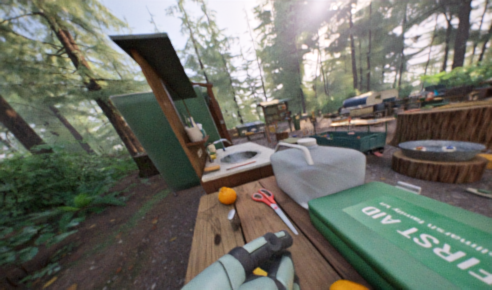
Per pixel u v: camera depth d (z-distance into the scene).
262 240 0.103
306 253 0.233
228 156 1.018
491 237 0.150
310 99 14.867
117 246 1.103
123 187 2.729
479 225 0.165
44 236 1.057
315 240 0.253
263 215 0.347
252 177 0.672
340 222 0.208
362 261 0.172
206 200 0.480
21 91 3.525
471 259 0.135
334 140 1.923
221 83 16.207
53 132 14.873
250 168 0.636
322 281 0.191
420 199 0.222
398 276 0.134
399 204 0.220
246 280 0.073
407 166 1.233
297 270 0.210
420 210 0.201
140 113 1.439
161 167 1.662
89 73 4.354
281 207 0.368
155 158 1.612
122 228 1.335
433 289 0.121
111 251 1.061
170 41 0.434
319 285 0.187
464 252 0.142
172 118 0.533
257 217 0.344
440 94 3.617
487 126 1.314
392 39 19.186
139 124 1.467
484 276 0.122
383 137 1.670
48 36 5.243
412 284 0.126
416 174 1.188
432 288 0.121
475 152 0.968
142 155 3.090
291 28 14.026
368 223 0.197
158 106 1.464
